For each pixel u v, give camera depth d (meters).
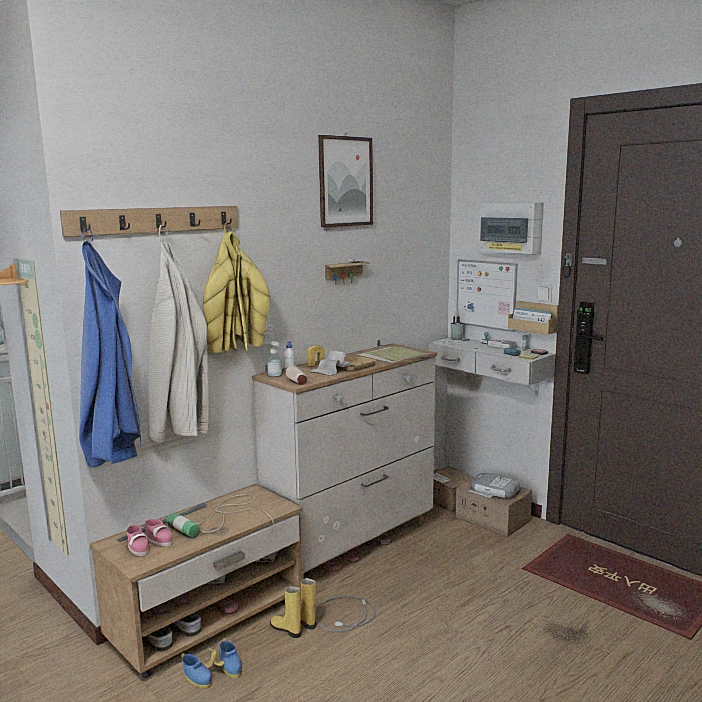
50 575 3.016
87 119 2.343
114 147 2.422
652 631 2.714
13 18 2.262
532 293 3.478
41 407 2.698
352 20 3.078
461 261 3.753
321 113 3.040
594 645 2.636
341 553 3.153
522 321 3.452
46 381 2.603
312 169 3.055
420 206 3.592
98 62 2.338
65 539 2.754
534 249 3.355
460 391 3.932
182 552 2.509
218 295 2.674
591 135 3.115
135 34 2.410
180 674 2.508
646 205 2.987
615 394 3.240
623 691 2.392
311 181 3.061
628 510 3.290
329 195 3.129
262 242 2.929
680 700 2.346
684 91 2.788
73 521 2.667
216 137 2.696
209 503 2.904
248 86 2.760
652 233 2.988
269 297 2.824
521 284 3.516
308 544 2.970
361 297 3.397
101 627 2.665
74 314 2.418
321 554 3.037
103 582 2.563
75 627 2.791
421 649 2.627
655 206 2.960
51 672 2.528
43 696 2.407
